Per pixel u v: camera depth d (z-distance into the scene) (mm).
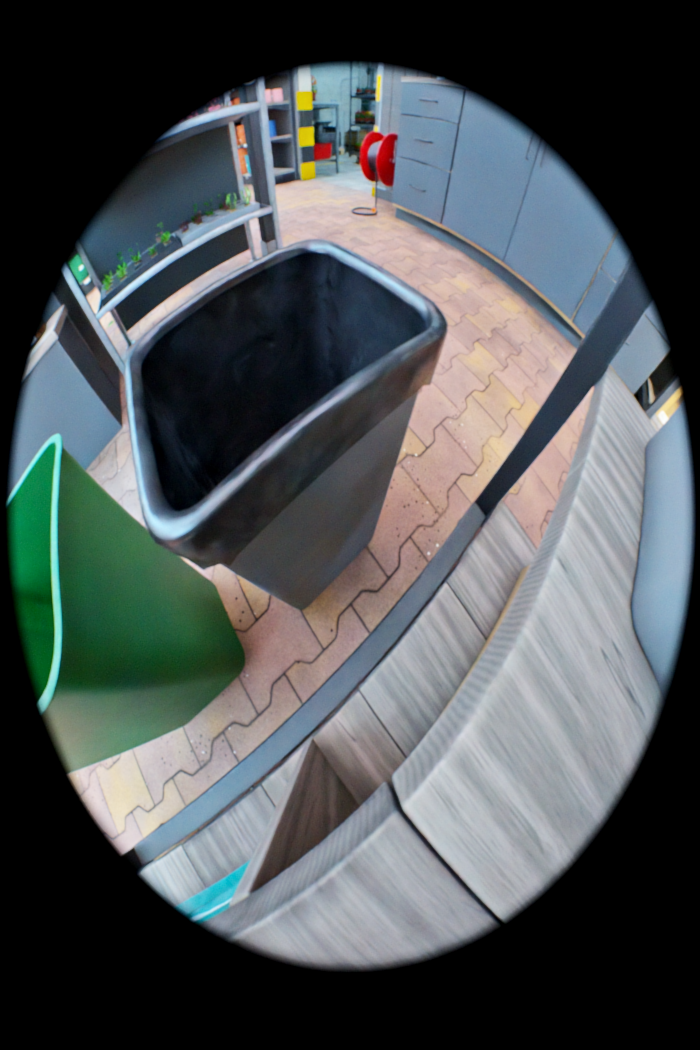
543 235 815
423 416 729
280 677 484
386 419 232
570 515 113
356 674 387
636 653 82
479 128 689
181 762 394
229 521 139
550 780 67
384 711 341
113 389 725
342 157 3839
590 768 66
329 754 316
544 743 74
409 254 1214
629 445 140
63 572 116
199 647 309
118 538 220
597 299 748
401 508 623
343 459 220
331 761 313
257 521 164
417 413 733
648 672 77
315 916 51
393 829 66
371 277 233
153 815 332
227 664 394
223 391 319
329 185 2115
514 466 369
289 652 503
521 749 74
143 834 307
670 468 92
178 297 1070
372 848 63
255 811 275
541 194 692
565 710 78
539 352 940
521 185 742
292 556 276
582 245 673
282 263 260
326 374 431
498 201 895
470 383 799
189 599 357
